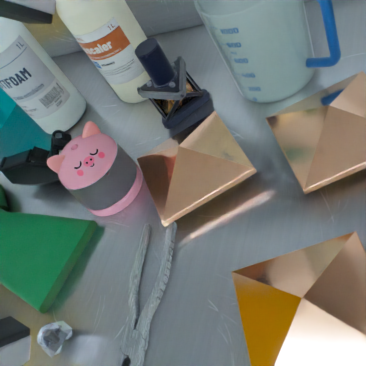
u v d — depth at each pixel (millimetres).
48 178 628
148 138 611
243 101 572
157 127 617
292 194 457
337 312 326
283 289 351
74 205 595
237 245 450
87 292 498
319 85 531
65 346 467
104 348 446
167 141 545
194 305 431
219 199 495
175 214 477
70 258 524
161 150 519
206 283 439
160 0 705
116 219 546
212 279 439
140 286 471
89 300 490
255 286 376
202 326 414
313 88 533
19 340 100
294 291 342
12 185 687
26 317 515
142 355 417
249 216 464
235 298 416
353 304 331
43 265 531
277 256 396
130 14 597
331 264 354
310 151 433
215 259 451
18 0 82
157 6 717
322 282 342
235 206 479
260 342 351
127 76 628
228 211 479
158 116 631
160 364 410
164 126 597
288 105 534
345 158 419
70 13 555
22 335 101
